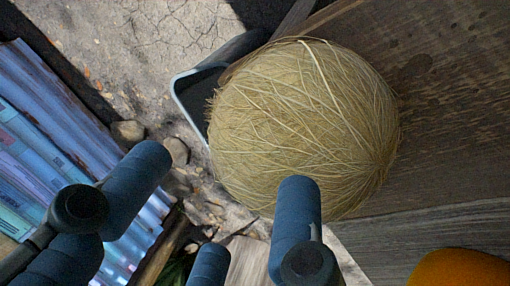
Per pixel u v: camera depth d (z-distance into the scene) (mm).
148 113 1599
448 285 247
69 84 1650
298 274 75
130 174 99
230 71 250
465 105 202
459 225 272
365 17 188
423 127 222
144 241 1850
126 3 1220
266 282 1941
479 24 171
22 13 1428
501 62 180
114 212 88
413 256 319
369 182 153
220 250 139
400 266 337
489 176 230
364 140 139
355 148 141
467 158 227
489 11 166
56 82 1599
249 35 1032
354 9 187
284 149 140
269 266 87
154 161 109
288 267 79
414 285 269
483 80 189
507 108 195
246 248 2039
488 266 260
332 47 164
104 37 1366
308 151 138
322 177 141
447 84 197
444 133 220
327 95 139
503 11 165
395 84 209
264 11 1070
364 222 309
